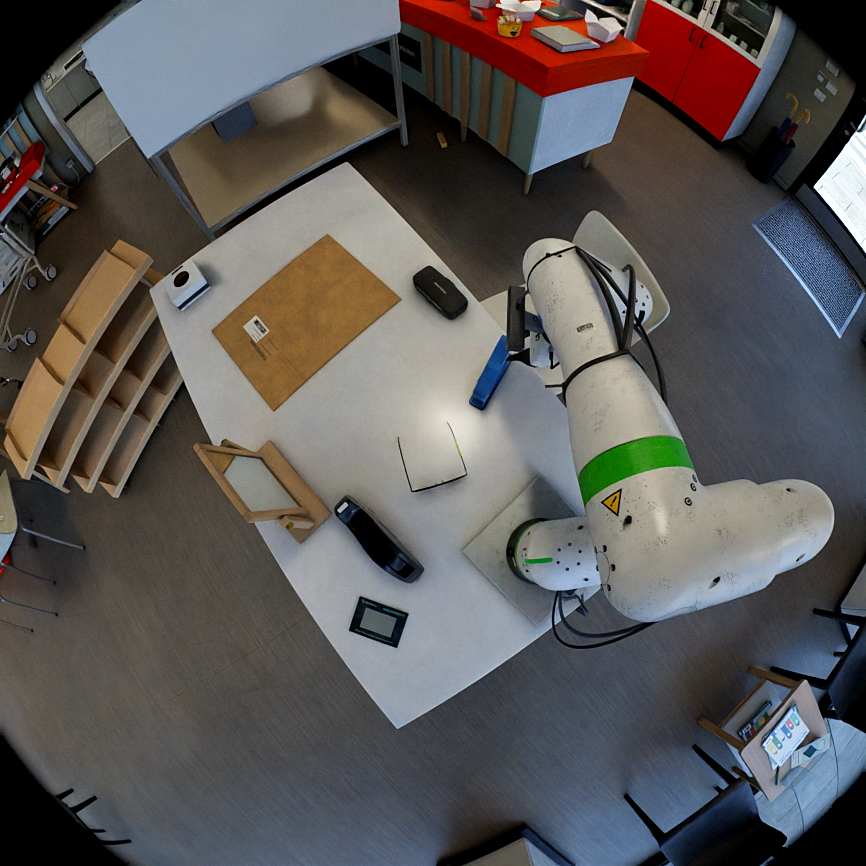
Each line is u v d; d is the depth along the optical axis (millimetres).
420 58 1769
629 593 339
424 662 906
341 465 1017
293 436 1034
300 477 995
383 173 2162
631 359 458
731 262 2030
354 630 922
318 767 1454
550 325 536
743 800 959
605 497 383
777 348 1902
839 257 2091
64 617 1573
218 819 1334
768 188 2218
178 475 1766
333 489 1003
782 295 1987
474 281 1976
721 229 2089
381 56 2021
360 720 1517
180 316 1125
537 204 2097
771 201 2184
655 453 371
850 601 1415
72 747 1346
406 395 1056
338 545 972
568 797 1405
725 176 2217
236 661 1570
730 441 1783
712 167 2233
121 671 1525
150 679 1526
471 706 1534
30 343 1925
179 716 1486
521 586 935
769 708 1297
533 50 1246
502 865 1158
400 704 881
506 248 2023
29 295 2083
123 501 1734
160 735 1450
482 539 962
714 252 2043
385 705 880
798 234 2114
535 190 2123
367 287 1126
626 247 1142
